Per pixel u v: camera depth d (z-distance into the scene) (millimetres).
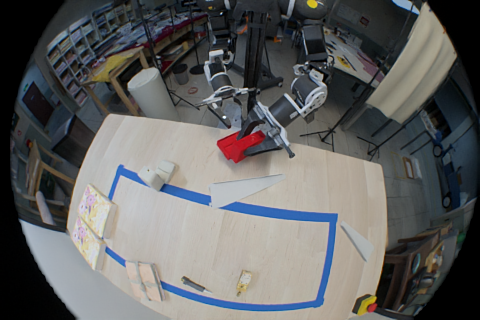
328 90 1938
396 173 1312
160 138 440
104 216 263
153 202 342
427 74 273
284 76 1976
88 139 983
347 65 929
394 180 1259
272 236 327
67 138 640
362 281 230
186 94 1660
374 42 2581
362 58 1318
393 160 1415
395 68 454
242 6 259
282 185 393
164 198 352
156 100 935
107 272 193
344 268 269
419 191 1162
